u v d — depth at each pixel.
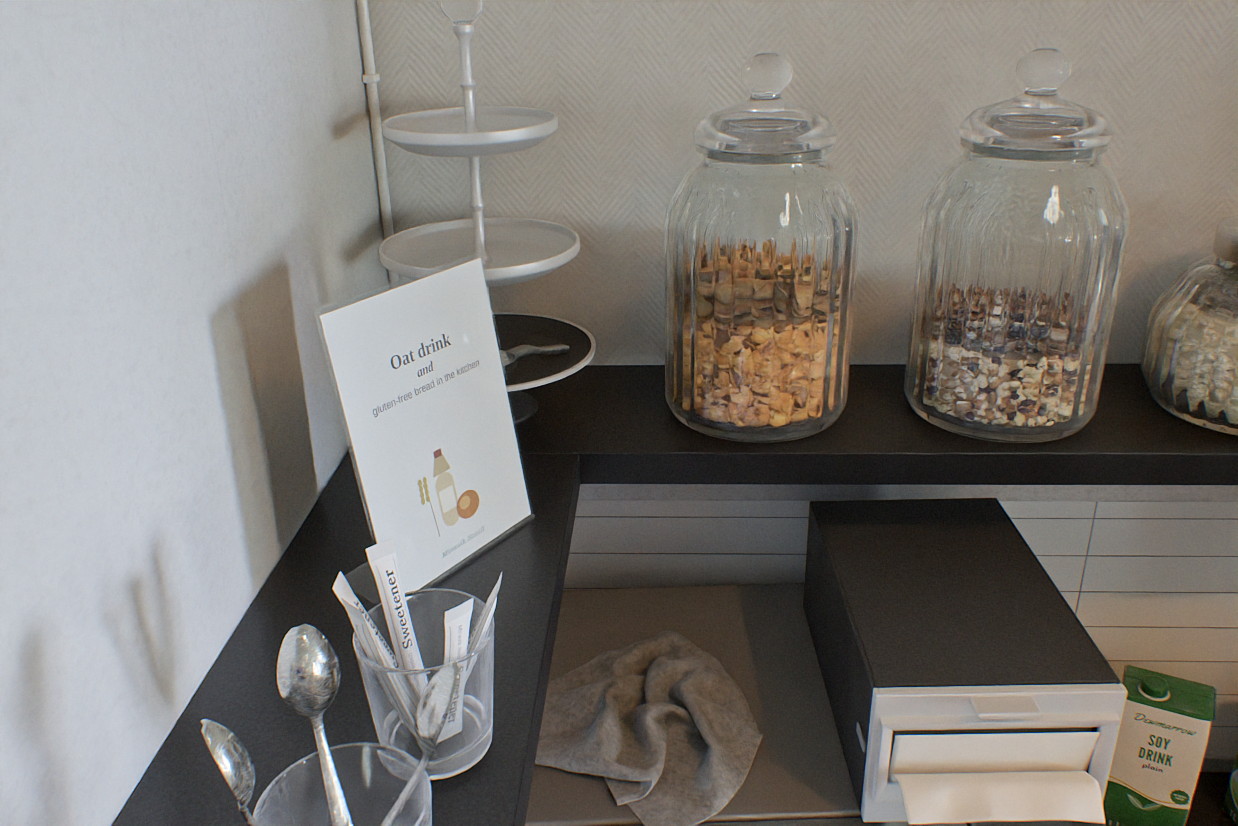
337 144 0.908
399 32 0.980
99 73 0.529
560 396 1.036
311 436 0.842
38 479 0.478
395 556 0.578
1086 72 0.970
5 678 0.454
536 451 0.925
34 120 0.475
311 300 0.842
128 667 0.557
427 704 0.444
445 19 0.974
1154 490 1.132
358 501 0.848
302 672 0.452
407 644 0.582
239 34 0.702
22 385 0.466
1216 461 0.898
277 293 0.769
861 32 0.963
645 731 0.910
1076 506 1.149
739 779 0.885
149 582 0.579
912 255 1.048
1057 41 0.960
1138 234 1.030
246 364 0.713
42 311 0.481
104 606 0.533
